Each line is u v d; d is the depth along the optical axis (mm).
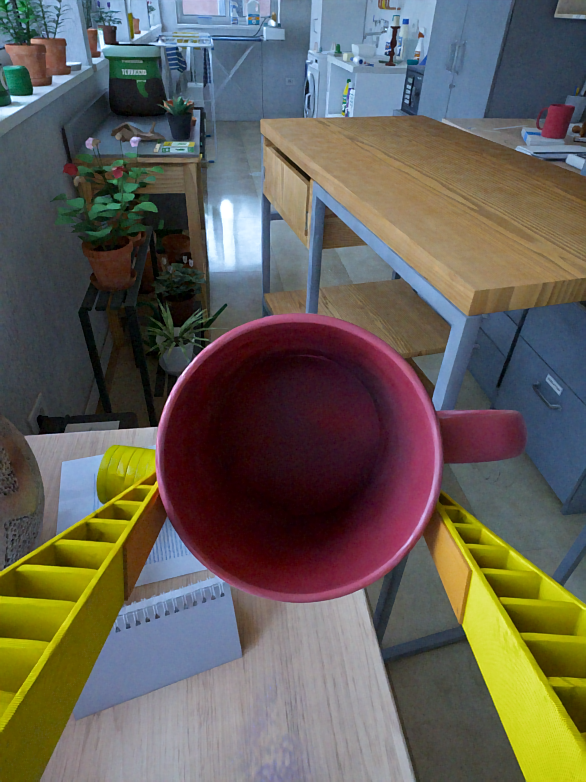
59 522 588
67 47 2067
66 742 416
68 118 1768
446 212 771
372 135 1213
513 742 91
